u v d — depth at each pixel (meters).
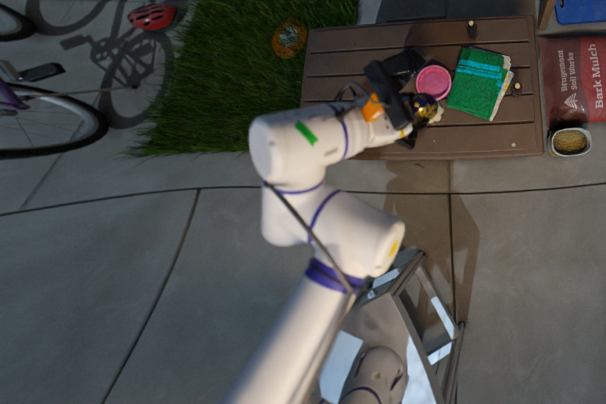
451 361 1.032
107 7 1.786
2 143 1.550
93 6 1.787
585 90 1.488
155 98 1.609
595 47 1.557
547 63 1.608
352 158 0.996
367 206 0.446
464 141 1.005
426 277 1.235
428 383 0.829
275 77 1.640
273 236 0.412
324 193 0.433
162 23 1.692
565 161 1.516
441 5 1.762
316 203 0.414
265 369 0.310
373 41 1.105
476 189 1.480
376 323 0.875
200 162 1.501
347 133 0.461
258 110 1.581
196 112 1.579
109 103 1.603
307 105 1.037
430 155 0.999
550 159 1.520
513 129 1.015
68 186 1.481
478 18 1.136
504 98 1.044
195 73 1.623
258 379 0.307
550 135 1.430
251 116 1.573
